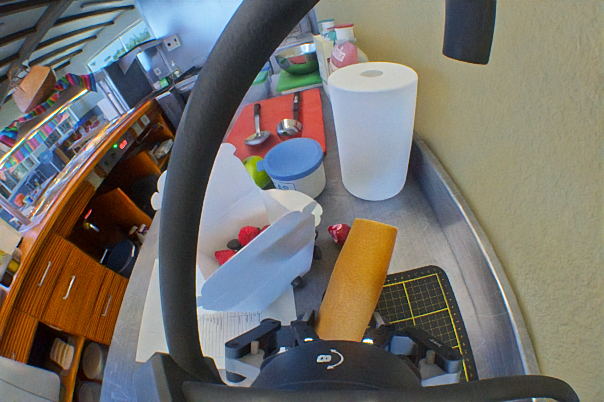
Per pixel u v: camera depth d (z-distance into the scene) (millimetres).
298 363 57
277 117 633
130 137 1365
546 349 91
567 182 86
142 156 1552
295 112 588
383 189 332
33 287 547
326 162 456
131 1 3136
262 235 137
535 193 123
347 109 252
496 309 155
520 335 115
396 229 166
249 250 138
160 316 306
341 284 164
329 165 447
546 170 107
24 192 3141
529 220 134
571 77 61
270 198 303
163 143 1903
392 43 344
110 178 1716
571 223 84
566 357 66
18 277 478
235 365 99
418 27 238
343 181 393
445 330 196
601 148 52
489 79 149
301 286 293
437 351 86
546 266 110
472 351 168
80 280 818
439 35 200
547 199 110
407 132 262
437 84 250
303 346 70
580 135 68
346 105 249
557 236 99
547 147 102
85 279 851
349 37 340
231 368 99
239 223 317
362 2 400
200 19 1654
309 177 353
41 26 1384
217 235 302
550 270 105
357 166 316
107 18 3204
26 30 1228
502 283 155
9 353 317
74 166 1145
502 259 176
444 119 260
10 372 67
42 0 1001
